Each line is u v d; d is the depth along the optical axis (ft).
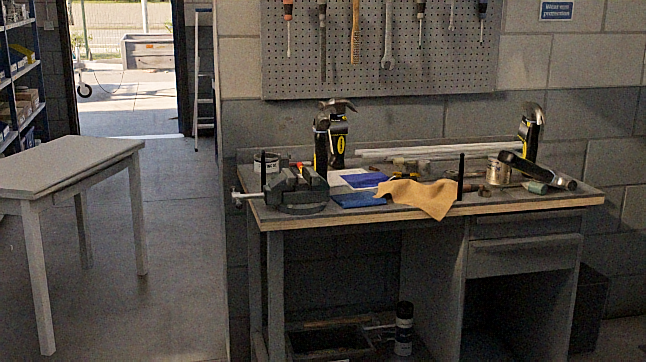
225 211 8.177
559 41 8.597
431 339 7.967
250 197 6.292
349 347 8.057
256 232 8.084
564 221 7.130
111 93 30.643
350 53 7.914
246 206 8.224
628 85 9.054
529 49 8.528
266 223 6.163
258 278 8.273
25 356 9.050
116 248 12.756
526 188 6.977
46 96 20.646
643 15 8.785
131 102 28.373
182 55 21.236
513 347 8.831
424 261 8.031
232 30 7.557
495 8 8.191
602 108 9.058
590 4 8.553
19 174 8.976
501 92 8.613
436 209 6.500
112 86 32.718
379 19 7.877
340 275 8.834
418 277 8.265
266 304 8.691
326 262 8.725
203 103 21.890
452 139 8.565
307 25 7.691
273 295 6.544
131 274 11.623
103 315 10.182
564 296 7.588
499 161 7.161
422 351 8.042
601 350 9.311
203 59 21.475
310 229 6.466
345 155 8.270
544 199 6.828
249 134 7.964
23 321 9.983
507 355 8.747
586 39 8.685
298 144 8.151
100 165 9.749
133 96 29.879
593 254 9.758
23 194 8.315
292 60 7.769
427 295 8.004
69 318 10.083
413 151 8.047
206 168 18.327
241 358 8.843
